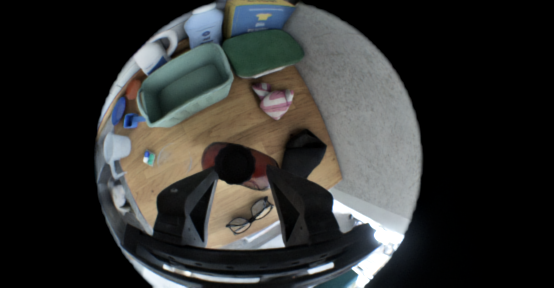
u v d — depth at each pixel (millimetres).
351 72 211
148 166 330
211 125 355
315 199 74
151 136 325
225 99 354
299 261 55
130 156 312
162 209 65
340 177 437
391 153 203
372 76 162
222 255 54
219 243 385
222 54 219
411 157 135
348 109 288
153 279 683
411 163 137
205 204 109
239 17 187
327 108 363
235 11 155
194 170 357
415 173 122
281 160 394
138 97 192
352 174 380
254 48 263
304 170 351
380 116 199
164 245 51
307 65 329
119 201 371
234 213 385
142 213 332
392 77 105
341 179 439
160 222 61
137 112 304
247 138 374
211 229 377
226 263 51
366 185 328
